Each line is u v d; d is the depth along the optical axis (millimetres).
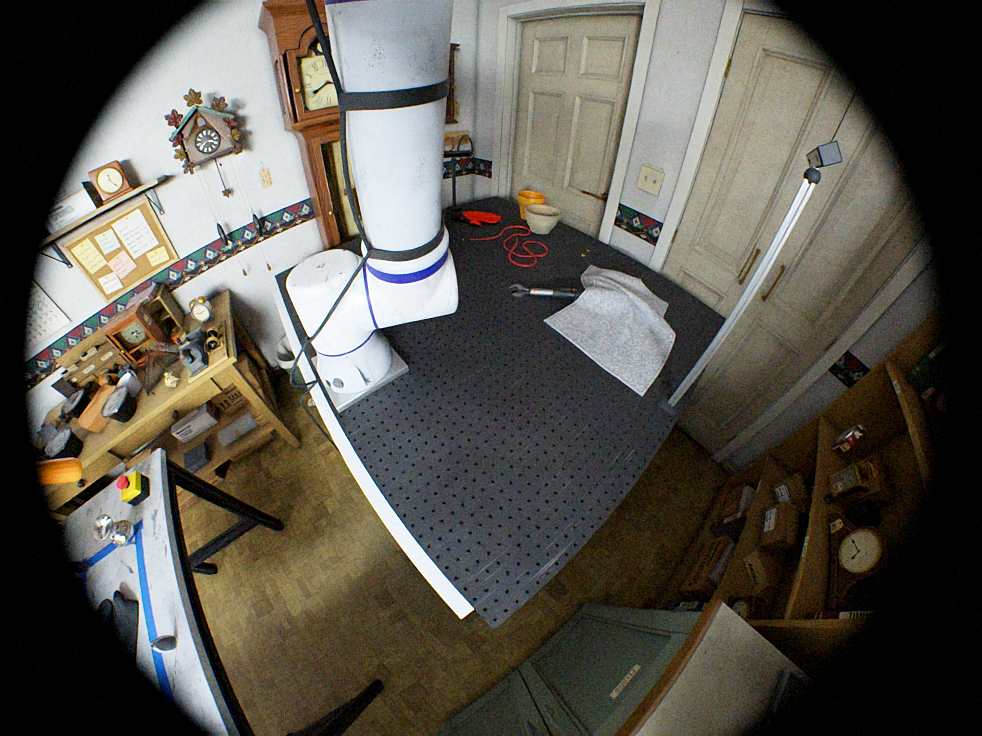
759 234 785
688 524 1198
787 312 818
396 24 144
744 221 816
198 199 823
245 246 1138
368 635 860
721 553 863
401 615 942
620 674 387
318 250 1477
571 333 834
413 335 811
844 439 560
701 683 250
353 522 1203
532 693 519
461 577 433
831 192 491
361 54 164
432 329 829
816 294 690
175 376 753
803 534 632
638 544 1160
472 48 1146
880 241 420
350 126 244
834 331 670
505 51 1068
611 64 866
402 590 1019
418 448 597
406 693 706
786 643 318
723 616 323
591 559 1130
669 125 823
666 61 652
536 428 639
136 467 479
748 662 253
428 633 899
